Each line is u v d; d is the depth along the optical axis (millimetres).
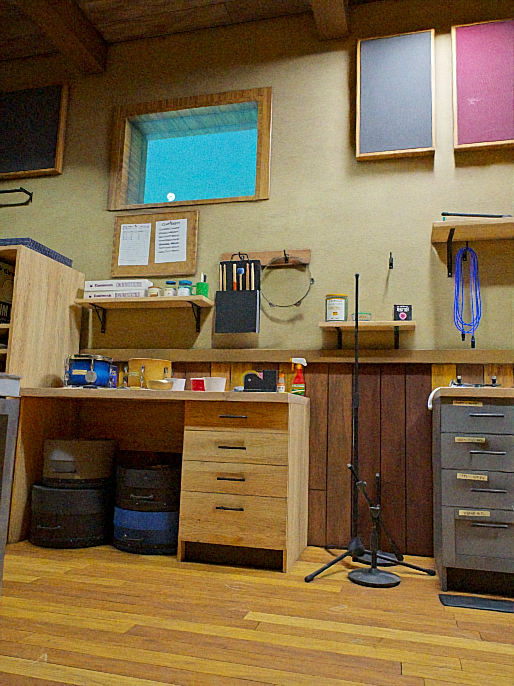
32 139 3799
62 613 1876
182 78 3624
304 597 2126
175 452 3219
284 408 2533
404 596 2177
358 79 3242
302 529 2843
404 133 3127
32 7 3196
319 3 3093
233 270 3200
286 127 3381
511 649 1697
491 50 3067
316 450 3050
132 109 3676
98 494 2840
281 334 3201
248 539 2489
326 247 3206
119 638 1684
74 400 3372
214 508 2550
